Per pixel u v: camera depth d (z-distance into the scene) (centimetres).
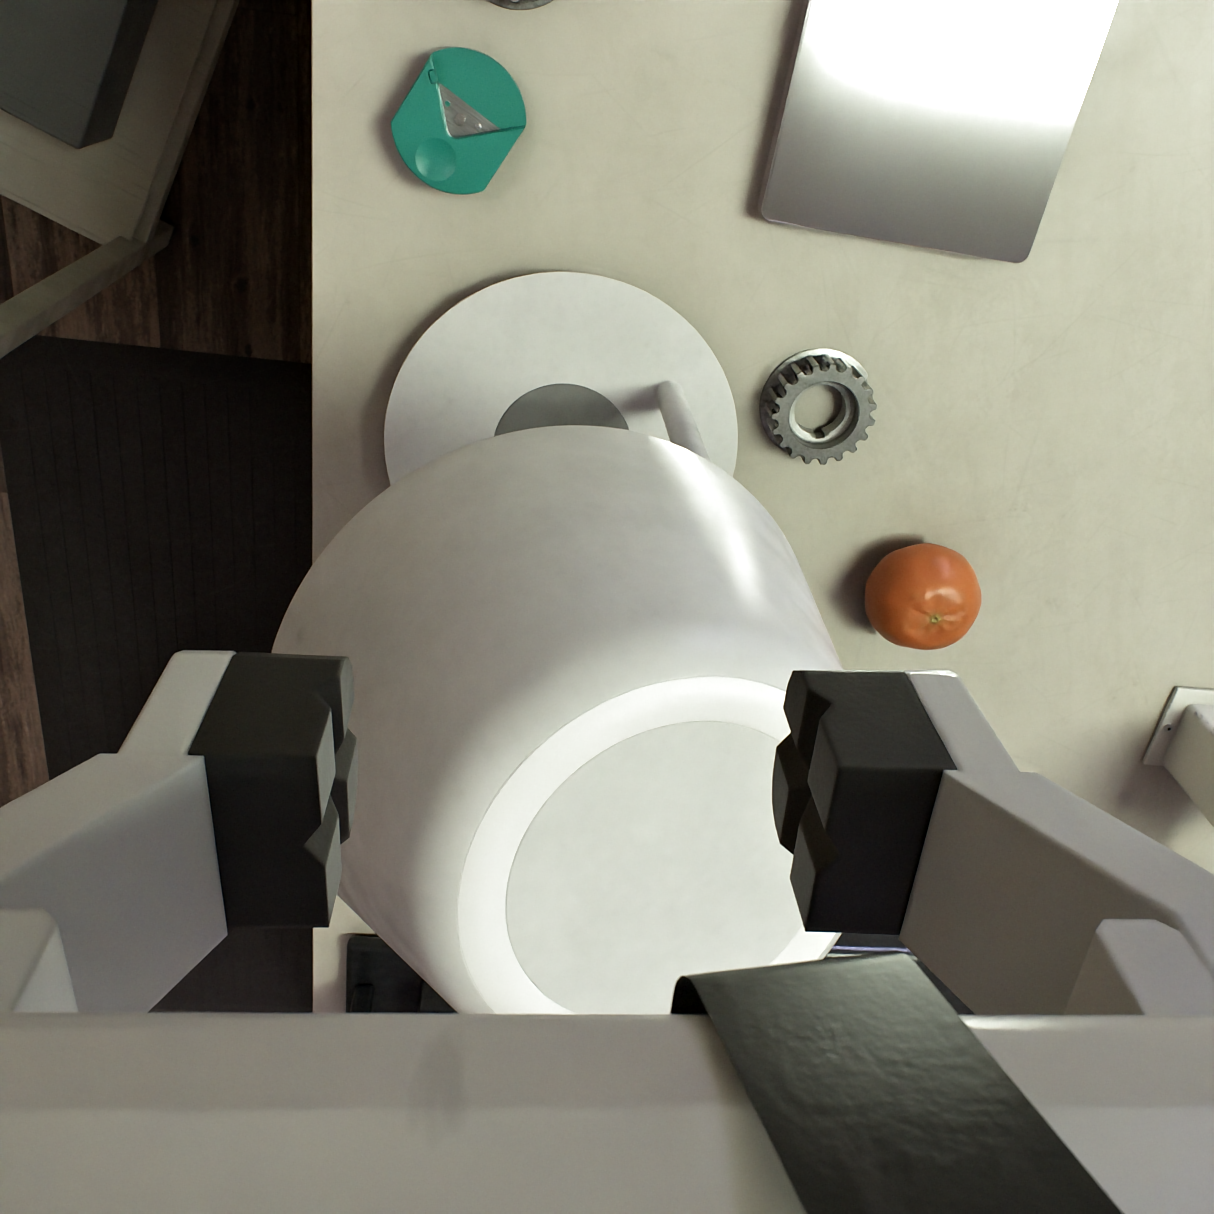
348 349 57.2
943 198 53.5
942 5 49.4
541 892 27.4
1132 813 75.3
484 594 29.0
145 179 124.2
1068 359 59.4
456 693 27.4
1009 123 52.0
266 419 152.6
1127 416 61.2
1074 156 54.4
